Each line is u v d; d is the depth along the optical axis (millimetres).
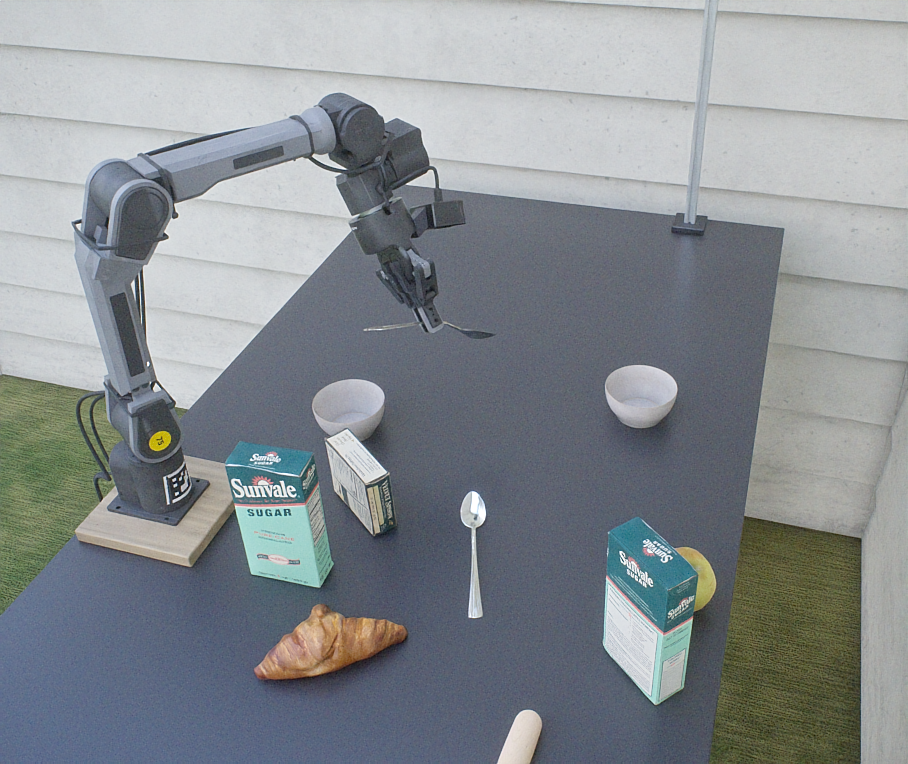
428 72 1938
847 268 1903
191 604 1103
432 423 1361
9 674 1030
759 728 1864
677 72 1792
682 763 927
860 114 1730
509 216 1880
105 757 947
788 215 1889
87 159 2340
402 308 1613
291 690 1005
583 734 955
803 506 2269
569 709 979
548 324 1562
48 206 2468
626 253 1748
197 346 2585
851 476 2174
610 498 1228
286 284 2378
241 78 2091
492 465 1285
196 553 1154
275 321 1590
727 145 1844
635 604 941
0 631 1078
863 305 1946
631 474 1264
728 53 1750
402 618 1079
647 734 953
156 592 1119
